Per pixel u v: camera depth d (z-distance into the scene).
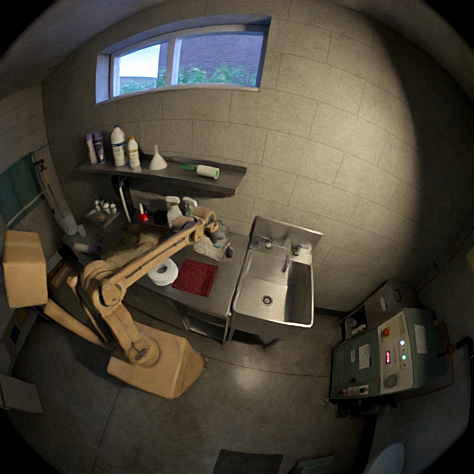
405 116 0.441
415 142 0.496
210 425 0.827
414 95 0.338
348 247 1.065
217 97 0.669
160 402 0.904
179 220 0.565
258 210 1.064
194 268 0.965
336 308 1.606
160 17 0.319
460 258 0.571
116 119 0.803
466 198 0.455
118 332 0.385
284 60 0.482
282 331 0.879
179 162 0.948
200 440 0.695
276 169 0.864
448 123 0.299
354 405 0.906
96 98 0.686
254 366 1.293
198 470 0.428
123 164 0.882
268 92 0.610
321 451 0.565
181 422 0.803
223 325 1.110
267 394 1.092
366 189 0.779
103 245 0.972
